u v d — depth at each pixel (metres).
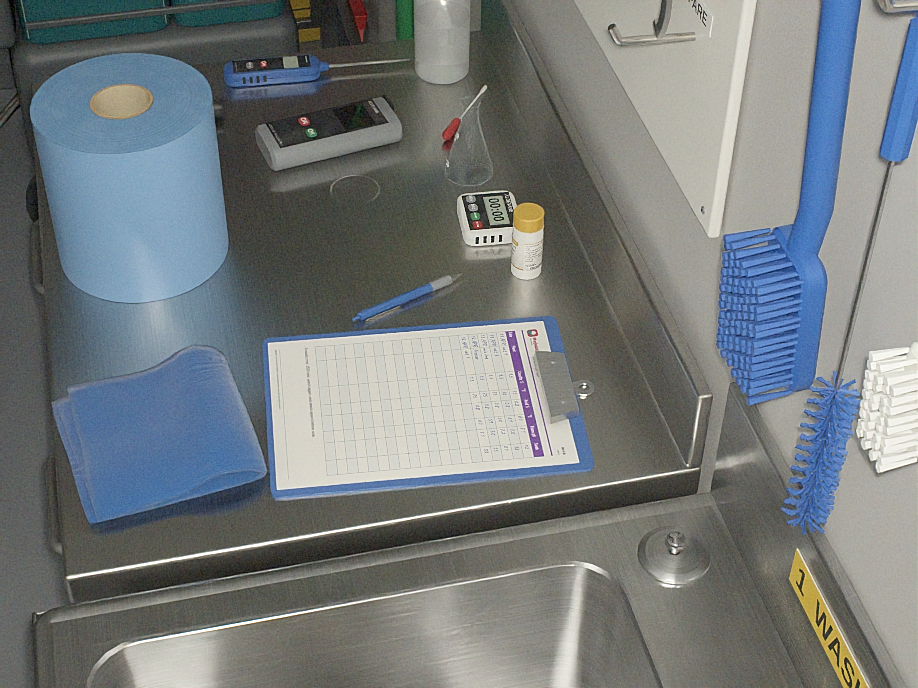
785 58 1.235
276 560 1.485
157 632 1.391
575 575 1.464
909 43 0.899
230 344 1.669
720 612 1.413
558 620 1.505
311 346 1.662
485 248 1.792
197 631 1.396
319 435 1.565
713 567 1.451
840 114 1.054
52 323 1.691
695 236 1.503
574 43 1.808
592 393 1.619
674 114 1.462
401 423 1.579
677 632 1.396
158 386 1.583
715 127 1.363
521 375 1.632
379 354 1.653
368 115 1.930
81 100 1.653
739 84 1.312
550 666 1.549
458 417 1.586
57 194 1.651
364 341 1.668
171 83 1.678
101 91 1.665
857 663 1.231
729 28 1.298
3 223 3.264
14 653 2.463
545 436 1.567
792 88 1.231
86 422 1.552
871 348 1.162
